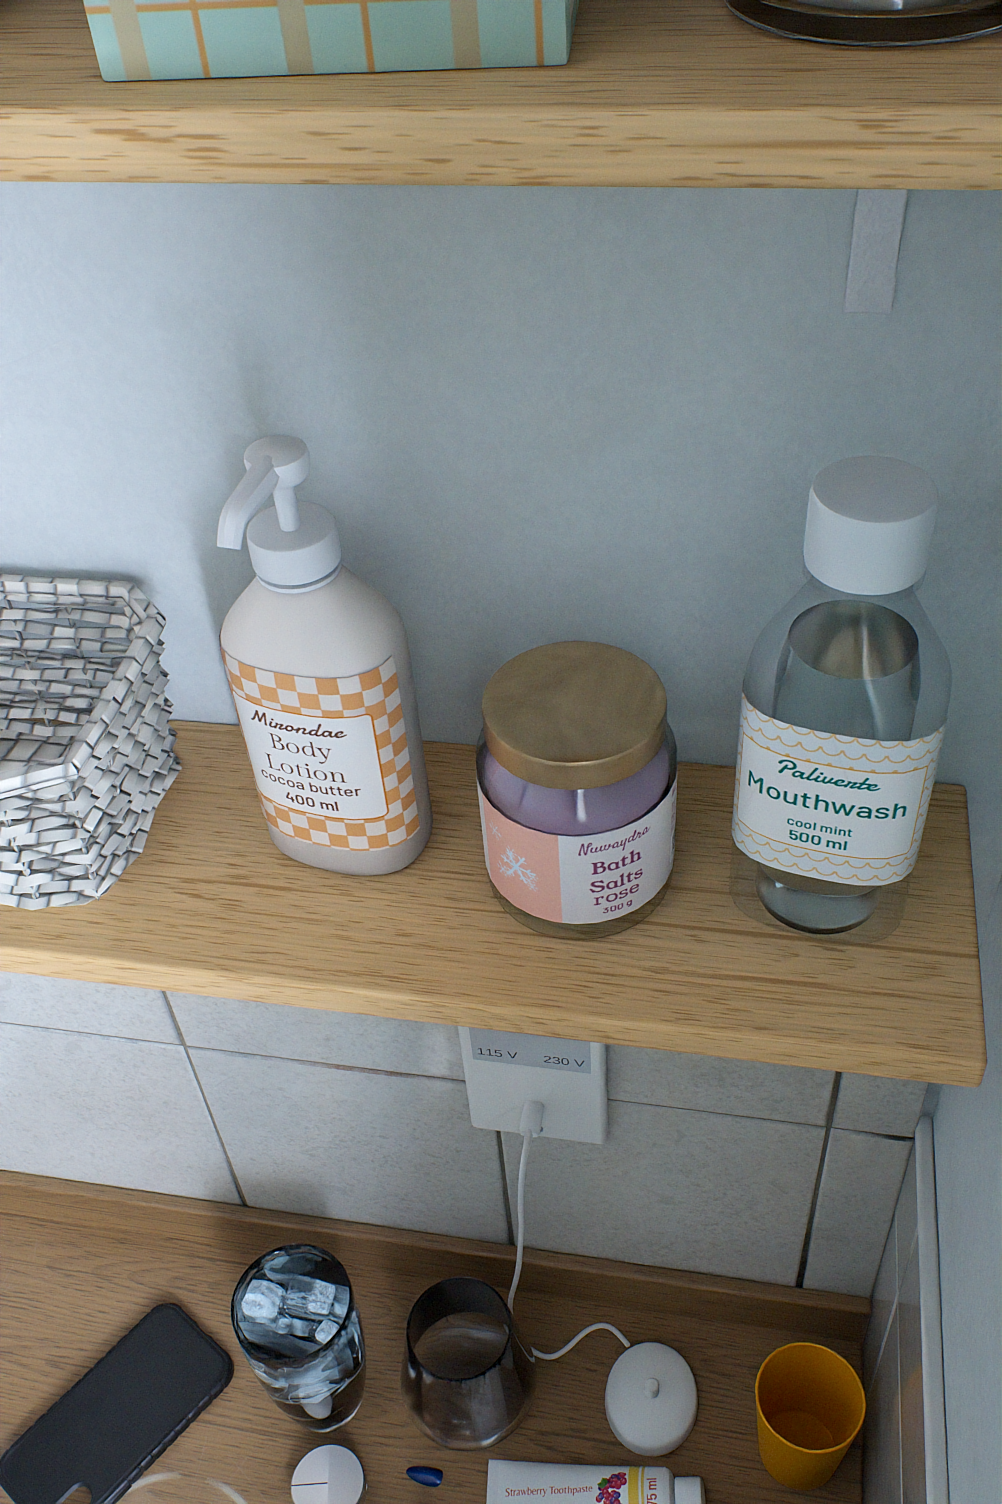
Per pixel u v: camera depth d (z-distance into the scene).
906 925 0.564
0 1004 0.893
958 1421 0.650
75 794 0.551
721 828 0.610
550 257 0.487
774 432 0.518
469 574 0.591
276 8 0.323
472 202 0.478
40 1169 1.051
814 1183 0.861
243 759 0.662
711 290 0.484
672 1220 0.926
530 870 0.544
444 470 0.557
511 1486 0.915
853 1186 0.854
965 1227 0.673
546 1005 0.547
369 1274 1.034
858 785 0.494
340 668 0.519
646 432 0.528
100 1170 1.033
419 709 0.652
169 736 0.639
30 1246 1.068
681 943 0.565
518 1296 1.014
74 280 0.528
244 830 0.628
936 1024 0.529
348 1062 0.864
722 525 0.550
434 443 0.549
